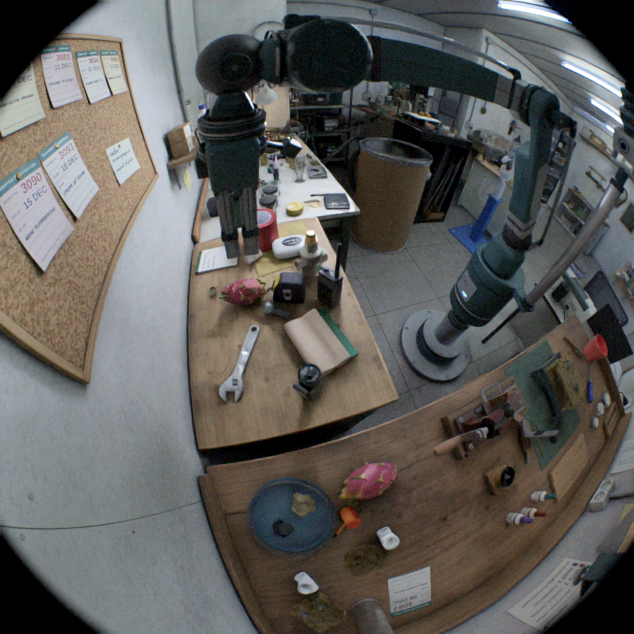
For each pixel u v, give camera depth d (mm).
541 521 285
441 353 1385
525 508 321
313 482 432
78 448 140
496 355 1537
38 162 84
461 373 1473
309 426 482
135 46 169
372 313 1728
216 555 282
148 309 416
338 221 1041
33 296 115
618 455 233
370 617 183
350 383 534
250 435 466
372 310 1741
